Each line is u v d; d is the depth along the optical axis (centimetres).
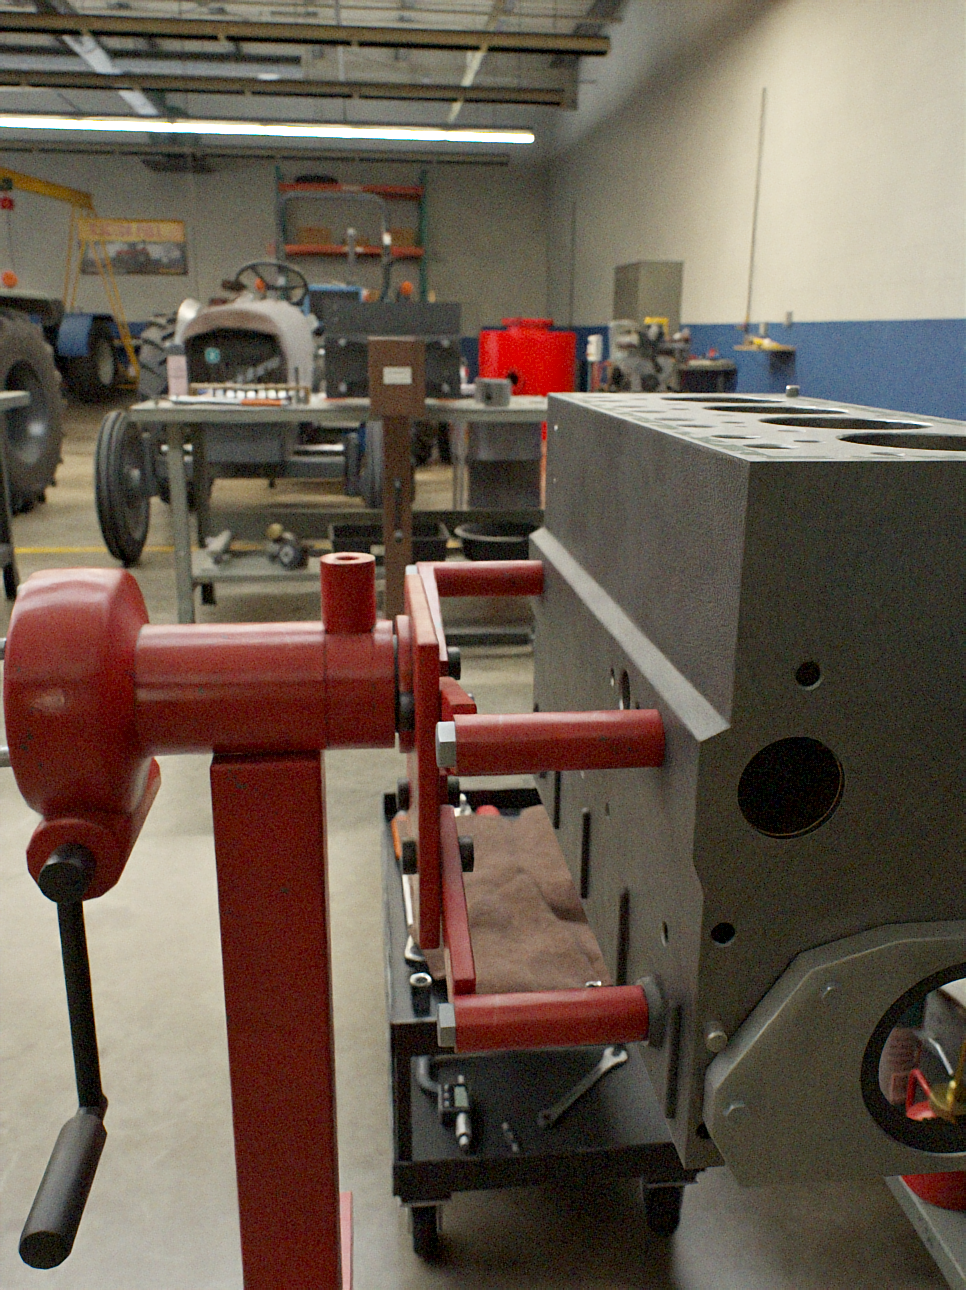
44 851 59.8
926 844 46.3
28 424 681.4
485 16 1356.3
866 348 732.9
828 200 787.0
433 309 367.8
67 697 56.7
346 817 254.9
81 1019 60.4
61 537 590.8
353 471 526.1
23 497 651.6
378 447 499.4
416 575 72.1
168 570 513.1
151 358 633.6
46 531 607.7
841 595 42.8
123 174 1848.8
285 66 1287.7
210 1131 154.7
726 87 997.8
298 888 65.4
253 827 64.0
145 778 65.9
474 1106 142.0
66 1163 57.1
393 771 281.9
